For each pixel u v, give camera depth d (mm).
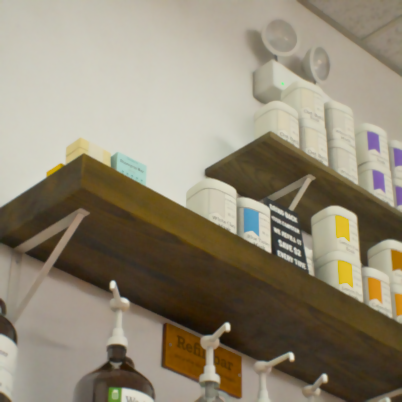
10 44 2969
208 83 3505
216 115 3470
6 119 2856
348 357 3142
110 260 2745
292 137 3263
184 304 2915
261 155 3237
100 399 2363
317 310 2932
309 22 4063
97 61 3182
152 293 2871
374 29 4182
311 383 3276
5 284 2653
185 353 2956
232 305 2916
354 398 3353
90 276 2807
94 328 2793
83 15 3216
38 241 2672
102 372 2399
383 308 3164
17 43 2988
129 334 2867
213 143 3407
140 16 3396
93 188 2525
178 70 3424
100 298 2845
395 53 4286
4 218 2690
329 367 3193
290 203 3429
